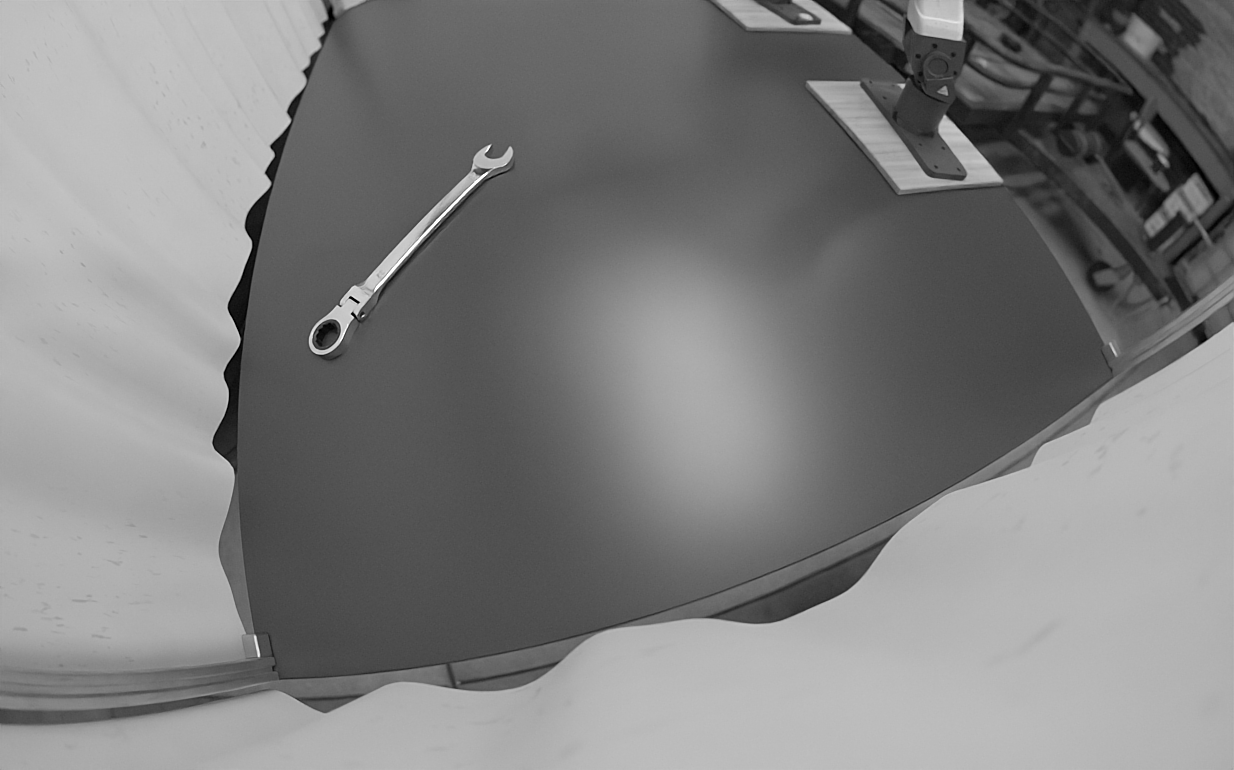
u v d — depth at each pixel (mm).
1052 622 86
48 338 140
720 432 328
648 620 947
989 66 1233
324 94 531
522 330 361
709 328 362
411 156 452
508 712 199
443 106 490
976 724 52
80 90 130
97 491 163
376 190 431
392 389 341
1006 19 1588
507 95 493
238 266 387
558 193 420
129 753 75
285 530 293
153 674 134
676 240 397
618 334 359
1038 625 91
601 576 289
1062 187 1160
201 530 265
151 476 214
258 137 435
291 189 443
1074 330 368
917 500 305
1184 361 212
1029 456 1074
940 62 349
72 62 110
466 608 279
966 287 384
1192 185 1106
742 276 382
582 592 285
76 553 132
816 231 405
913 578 222
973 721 54
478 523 302
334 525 297
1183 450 88
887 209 421
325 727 147
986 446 320
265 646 248
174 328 278
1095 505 123
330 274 388
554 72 514
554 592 285
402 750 141
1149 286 995
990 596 140
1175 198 1279
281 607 269
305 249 402
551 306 370
